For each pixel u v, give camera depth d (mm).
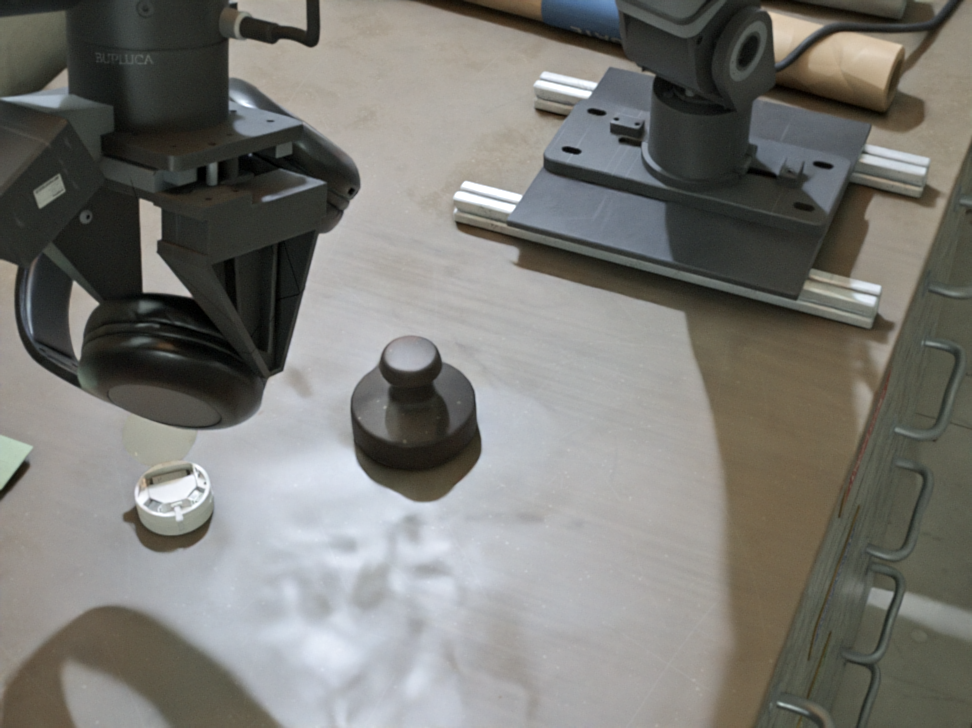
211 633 803
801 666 1045
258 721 764
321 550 841
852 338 954
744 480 872
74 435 906
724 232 986
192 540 848
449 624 804
